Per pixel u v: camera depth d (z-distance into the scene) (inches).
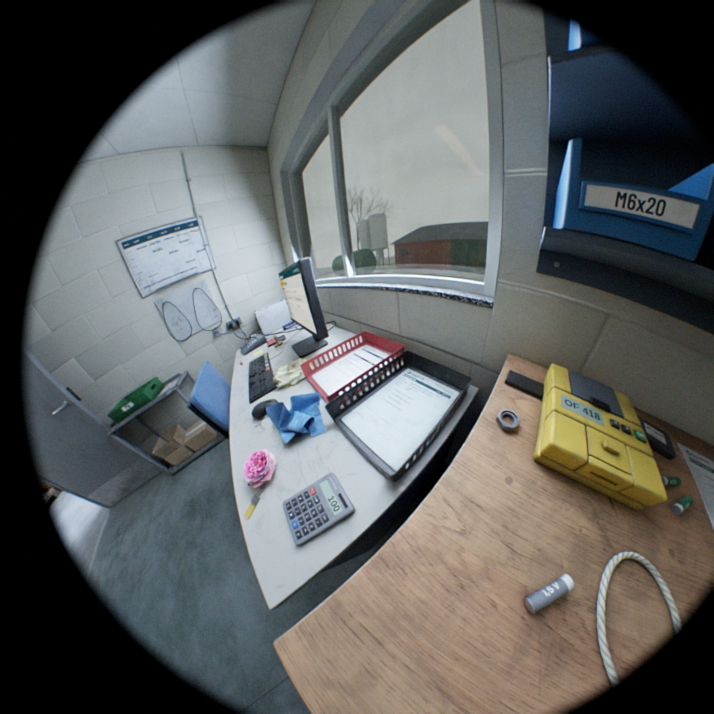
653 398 5.07
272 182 30.07
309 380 22.07
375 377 19.91
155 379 21.69
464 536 4.24
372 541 17.56
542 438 6.32
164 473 21.23
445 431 15.15
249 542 5.82
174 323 25.64
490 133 5.92
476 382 19.74
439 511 5.25
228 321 42.00
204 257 26.98
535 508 4.40
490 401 10.04
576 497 4.04
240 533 18.27
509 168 6.26
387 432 15.20
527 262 9.77
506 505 4.89
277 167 23.93
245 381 23.24
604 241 2.93
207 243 25.81
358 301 28.91
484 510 4.95
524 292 11.21
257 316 39.74
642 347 5.26
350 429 15.73
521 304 11.91
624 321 5.94
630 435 3.89
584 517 3.23
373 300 25.87
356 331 34.81
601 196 2.04
